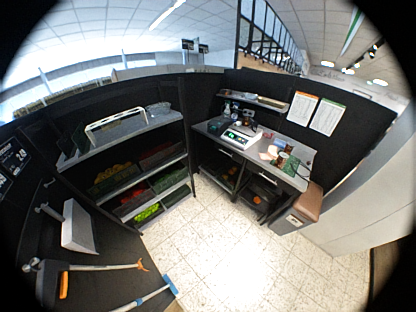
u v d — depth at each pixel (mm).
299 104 824
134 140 962
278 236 1126
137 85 720
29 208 172
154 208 1288
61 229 272
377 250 554
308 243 995
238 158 1034
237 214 1389
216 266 944
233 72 1144
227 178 1590
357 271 568
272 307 592
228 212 1416
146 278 607
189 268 928
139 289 450
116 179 689
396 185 276
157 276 769
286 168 773
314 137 853
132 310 285
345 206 609
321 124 751
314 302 522
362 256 660
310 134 872
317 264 793
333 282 597
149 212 1221
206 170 1696
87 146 498
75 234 282
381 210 370
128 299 325
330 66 3759
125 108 767
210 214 1401
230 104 1399
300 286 678
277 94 938
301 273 771
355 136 563
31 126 251
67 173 488
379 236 380
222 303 675
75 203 380
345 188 657
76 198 477
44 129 371
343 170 727
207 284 813
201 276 871
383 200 356
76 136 424
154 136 1032
